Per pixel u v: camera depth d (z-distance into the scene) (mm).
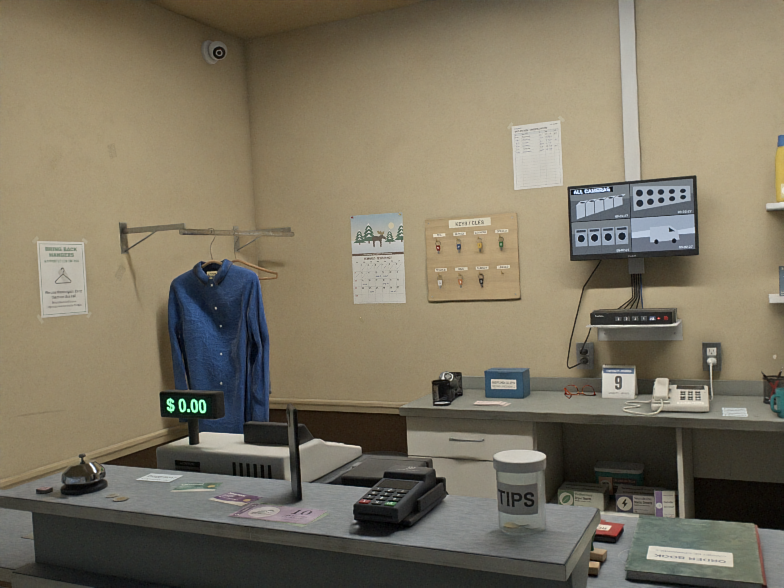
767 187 2989
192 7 3450
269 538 1222
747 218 3025
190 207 3563
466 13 3461
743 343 3059
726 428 2665
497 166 3444
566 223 3328
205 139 3674
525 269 3418
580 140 3281
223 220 3780
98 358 3046
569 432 3365
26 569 1546
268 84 3931
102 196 3087
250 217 3982
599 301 3289
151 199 3336
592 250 3172
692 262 3121
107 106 3124
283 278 3965
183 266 3509
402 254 3669
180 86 3524
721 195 3060
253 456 1616
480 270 3493
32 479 2743
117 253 3151
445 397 3306
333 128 3786
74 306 2945
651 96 3149
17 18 2753
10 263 2700
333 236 3824
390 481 1276
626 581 1345
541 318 3401
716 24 3030
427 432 3180
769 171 2982
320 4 3497
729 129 3033
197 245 3601
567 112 3297
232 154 3860
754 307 3034
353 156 3749
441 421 3150
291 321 3960
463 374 3575
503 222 3434
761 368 3037
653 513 2946
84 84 3020
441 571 1188
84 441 2972
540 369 3417
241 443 1723
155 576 1440
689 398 2836
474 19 3447
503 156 3429
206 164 3675
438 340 3618
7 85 2709
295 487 1373
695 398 2830
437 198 3576
